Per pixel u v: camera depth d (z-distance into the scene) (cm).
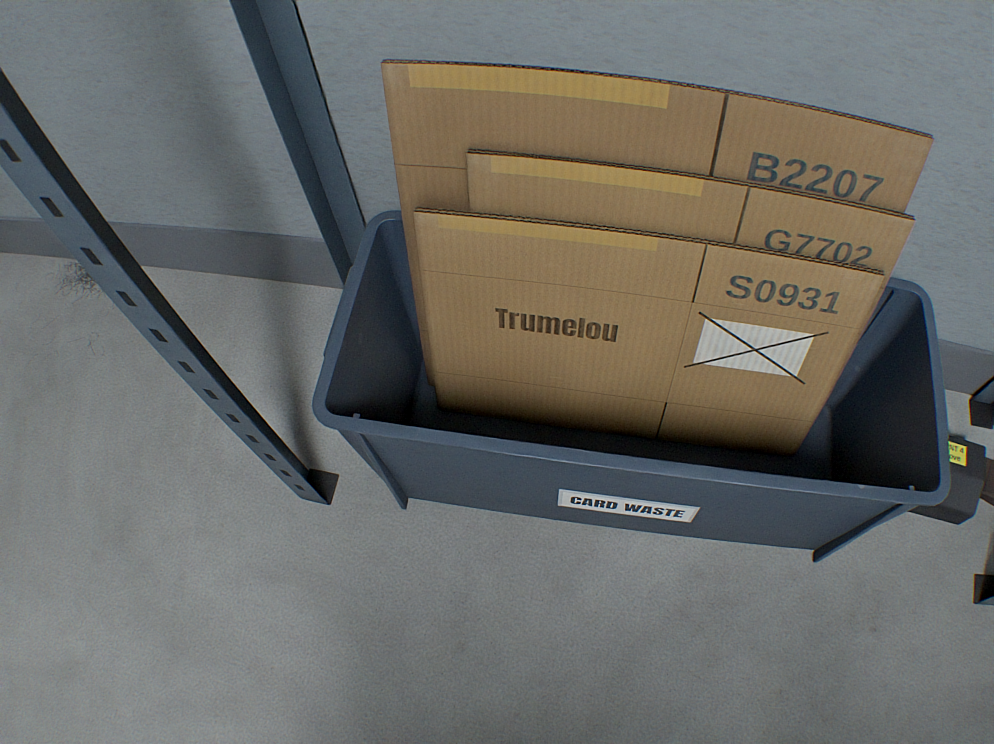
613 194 59.4
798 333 66.2
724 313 66.4
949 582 73.4
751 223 58.5
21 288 103.5
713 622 74.9
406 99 56.3
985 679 67.3
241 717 73.5
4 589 81.1
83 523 84.8
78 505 86.0
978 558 74.1
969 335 73.1
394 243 72.2
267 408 90.2
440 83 54.5
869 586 74.6
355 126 67.6
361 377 69.5
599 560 79.1
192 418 90.4
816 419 83.7
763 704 70.3
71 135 75.1
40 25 57.7
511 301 70.9
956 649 69.6
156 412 91.2
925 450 57.3
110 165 80.0
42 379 95.1
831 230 56.8
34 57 62.3
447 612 77.8
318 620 78.2
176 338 47.2
